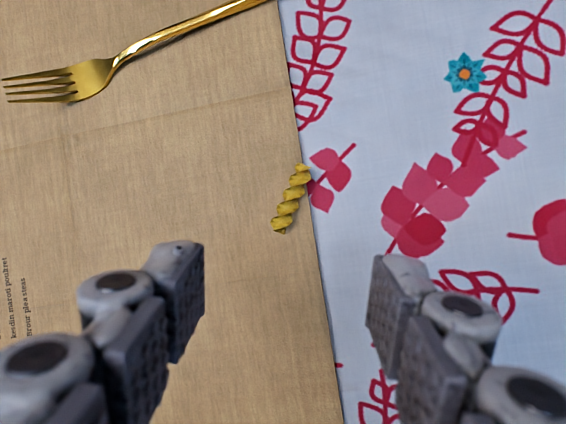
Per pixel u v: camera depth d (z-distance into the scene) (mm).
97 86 223
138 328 65
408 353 73
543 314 183
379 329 92
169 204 216
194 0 214
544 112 184
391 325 85
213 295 210
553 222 183
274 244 204
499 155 188
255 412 205
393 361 85
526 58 186
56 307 228
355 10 201
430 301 77
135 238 219
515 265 186
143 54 220
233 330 208
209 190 211
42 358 55
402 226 196
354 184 200
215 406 209
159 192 217
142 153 219
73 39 228
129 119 221
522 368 59
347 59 202
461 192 191
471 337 69
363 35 200
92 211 224
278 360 203
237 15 210
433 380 60
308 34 206
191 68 214
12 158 235
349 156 201
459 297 79
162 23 218
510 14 188
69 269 227
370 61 200
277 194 204
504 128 187
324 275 203
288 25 208
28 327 231
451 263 191
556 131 183
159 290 83
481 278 189
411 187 195
